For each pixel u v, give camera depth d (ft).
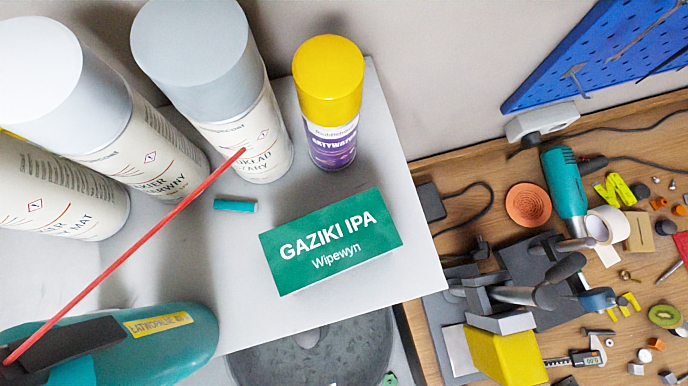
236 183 1.278
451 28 1.398
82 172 1.054
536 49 1.761
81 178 1.032
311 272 1.000
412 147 2.727
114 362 0.632
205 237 1.235
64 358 0.520
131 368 0.673
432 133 2.542
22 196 0.847
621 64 2.119
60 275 1.206
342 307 1.184
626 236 2.840
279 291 0.989
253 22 1.089
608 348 2.873
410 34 1.362
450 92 1.963
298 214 1.253
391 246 1.017
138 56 0.649
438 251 3.040
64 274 1.207
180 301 1.188
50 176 0.914
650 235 2.992
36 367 0.485
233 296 1.191
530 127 2.641
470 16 1.359
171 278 1.204
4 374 0.451
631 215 3.029
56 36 0.657
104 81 0.712
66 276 1.205
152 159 0.931
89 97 0.678
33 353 0.496
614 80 2.369
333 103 0.800
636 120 3.308
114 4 0.908
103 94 0.709
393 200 1.265
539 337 2.889
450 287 2.810
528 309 2.811
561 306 2.817
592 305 2.306
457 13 1.320
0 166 0.781
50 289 1.196
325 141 1.015
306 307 1.184
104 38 0.999
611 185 3.168
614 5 1.448
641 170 3.202
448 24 1.368
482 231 3.078
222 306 1.184
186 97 0.681
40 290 1.195
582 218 2.929
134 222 1.246
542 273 2.873
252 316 1.177
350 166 1.293
